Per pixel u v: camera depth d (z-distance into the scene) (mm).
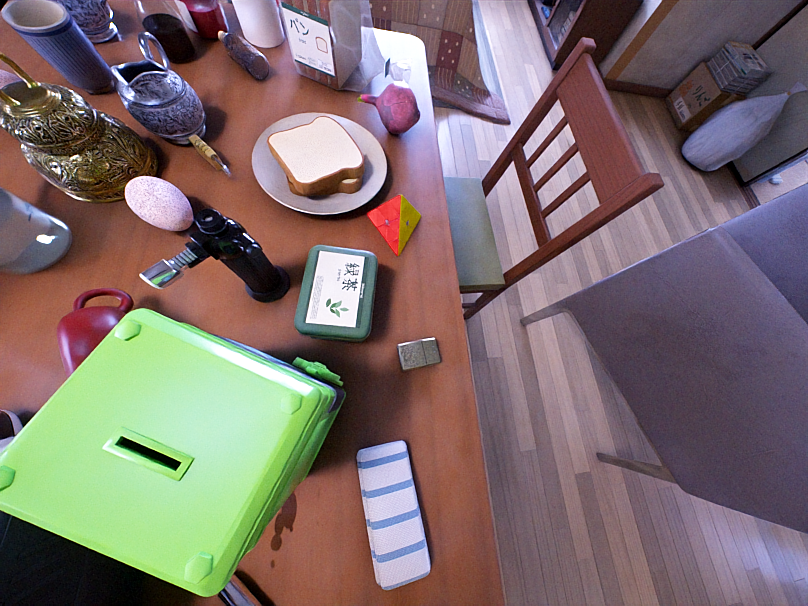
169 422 136
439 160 480
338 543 281
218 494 130
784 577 1037
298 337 341
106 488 124
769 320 492
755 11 1568
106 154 322
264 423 143
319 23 399
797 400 495
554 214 1444
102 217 346
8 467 120
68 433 127
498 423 1037
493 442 1011
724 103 1748
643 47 1698
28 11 342
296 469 195
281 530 276
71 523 118
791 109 1601
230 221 240
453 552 296
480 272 737
